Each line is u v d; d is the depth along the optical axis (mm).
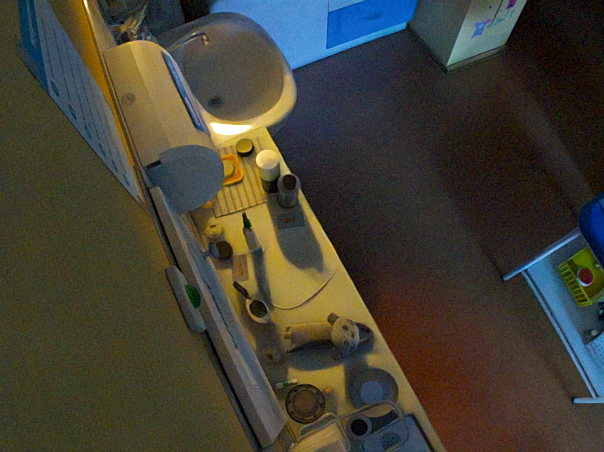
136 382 243
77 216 277
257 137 1277
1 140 198
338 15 2157
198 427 318
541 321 1914
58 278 204
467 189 2169
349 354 1053
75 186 300
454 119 2327
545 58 2516
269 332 1075
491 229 2088
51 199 241
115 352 234
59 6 508
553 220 2103
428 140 2275
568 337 1674
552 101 2387
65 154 306
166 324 387
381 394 1012
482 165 2220
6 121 213
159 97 700
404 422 727
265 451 502
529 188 2171
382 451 965
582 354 1644
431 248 2055
